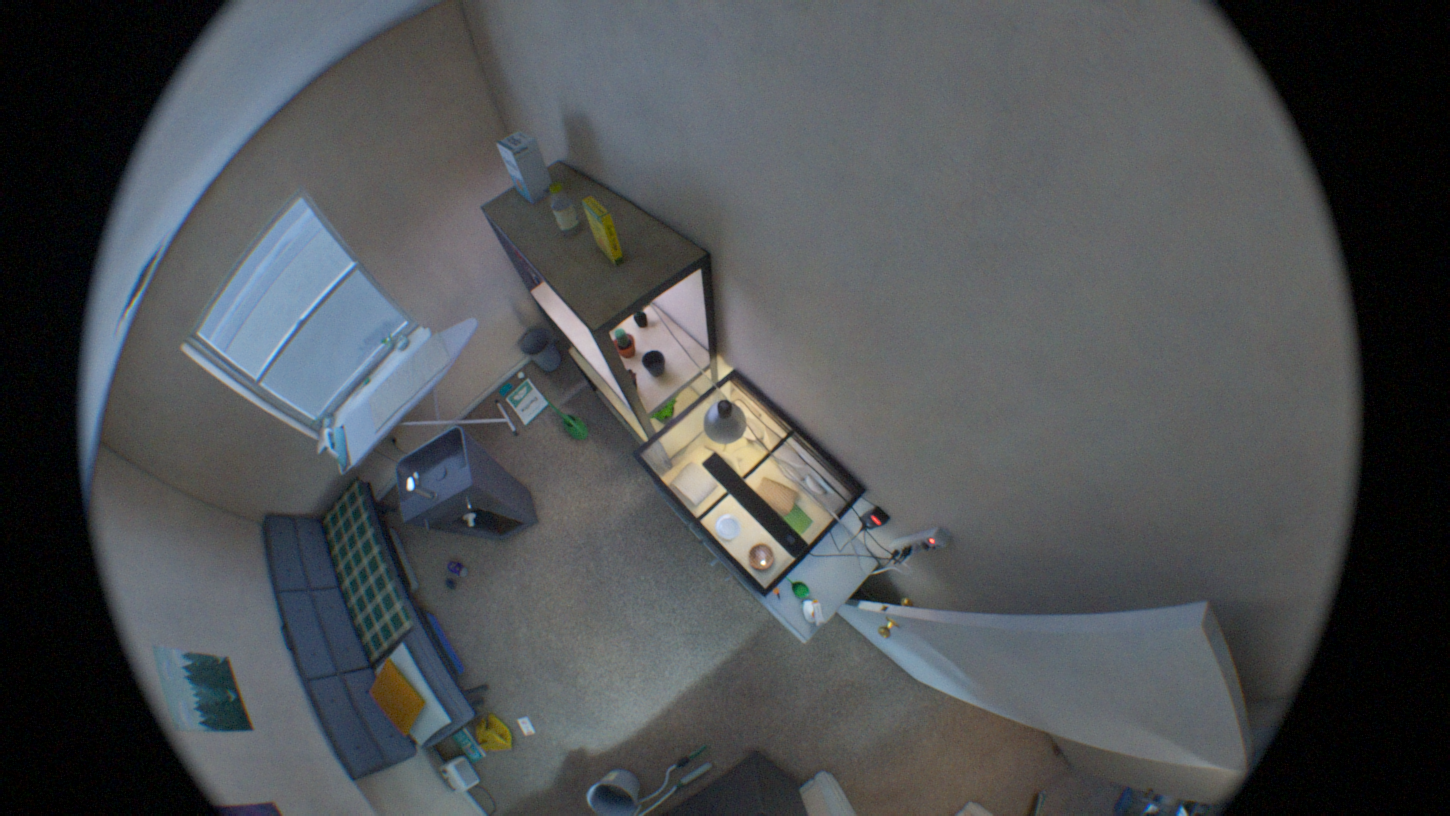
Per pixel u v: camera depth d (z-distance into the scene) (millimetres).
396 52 691
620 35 521
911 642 1140
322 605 1317
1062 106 185
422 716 1182
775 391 1189
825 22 298
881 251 529
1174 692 162
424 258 1561
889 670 1762
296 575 1261
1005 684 690
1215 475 196
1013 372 463
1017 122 239
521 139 907
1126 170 171
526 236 995
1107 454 372
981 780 1305
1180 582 279
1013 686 654
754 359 1153
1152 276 207
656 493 2273
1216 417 182
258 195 579
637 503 2249
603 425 2472
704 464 1129
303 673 881
